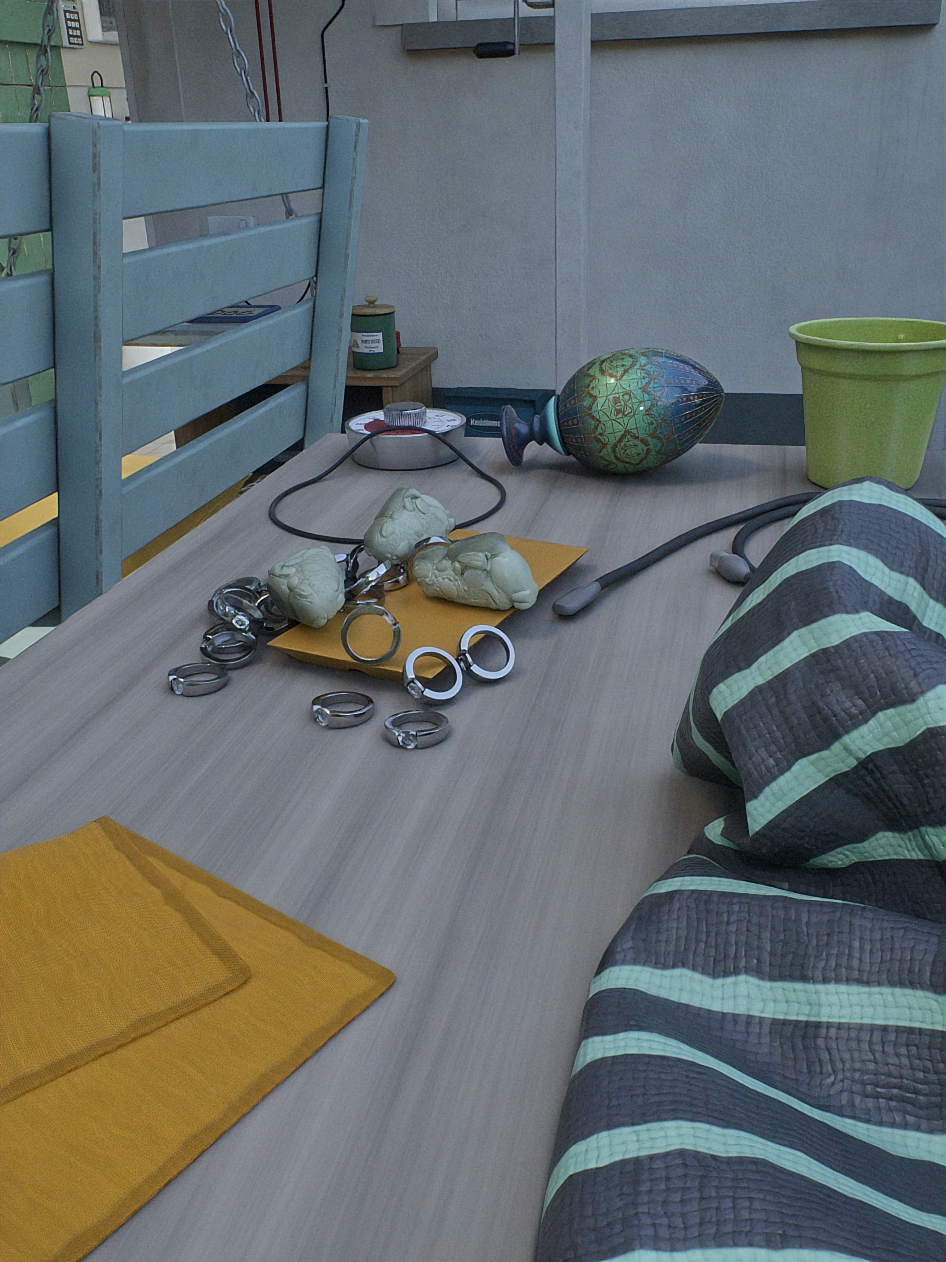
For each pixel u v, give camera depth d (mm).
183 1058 259
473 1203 223
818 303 2538
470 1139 237
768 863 285
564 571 528
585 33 1877
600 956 288
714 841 310
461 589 469
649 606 496
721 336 2613
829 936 246
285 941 296
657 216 2540
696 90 2421
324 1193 226
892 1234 184
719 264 2551
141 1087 252
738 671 275
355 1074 255
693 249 2551
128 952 292
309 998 276
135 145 946
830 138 2401
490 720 405
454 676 424
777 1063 241
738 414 2667
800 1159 202
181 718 414
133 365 4445
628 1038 233
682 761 355
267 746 393
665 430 641
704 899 266
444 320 2742
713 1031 248
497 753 384
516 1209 222
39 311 866
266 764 382
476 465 713
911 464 627
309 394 1490
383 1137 239
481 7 2504
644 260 2584
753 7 2298
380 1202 224
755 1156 198
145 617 502
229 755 388
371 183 2651
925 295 2482
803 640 263
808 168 2433
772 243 2509
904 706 246
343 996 276
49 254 3797
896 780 253
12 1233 219
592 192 2550
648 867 322
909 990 232
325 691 430
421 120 2570
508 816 348
